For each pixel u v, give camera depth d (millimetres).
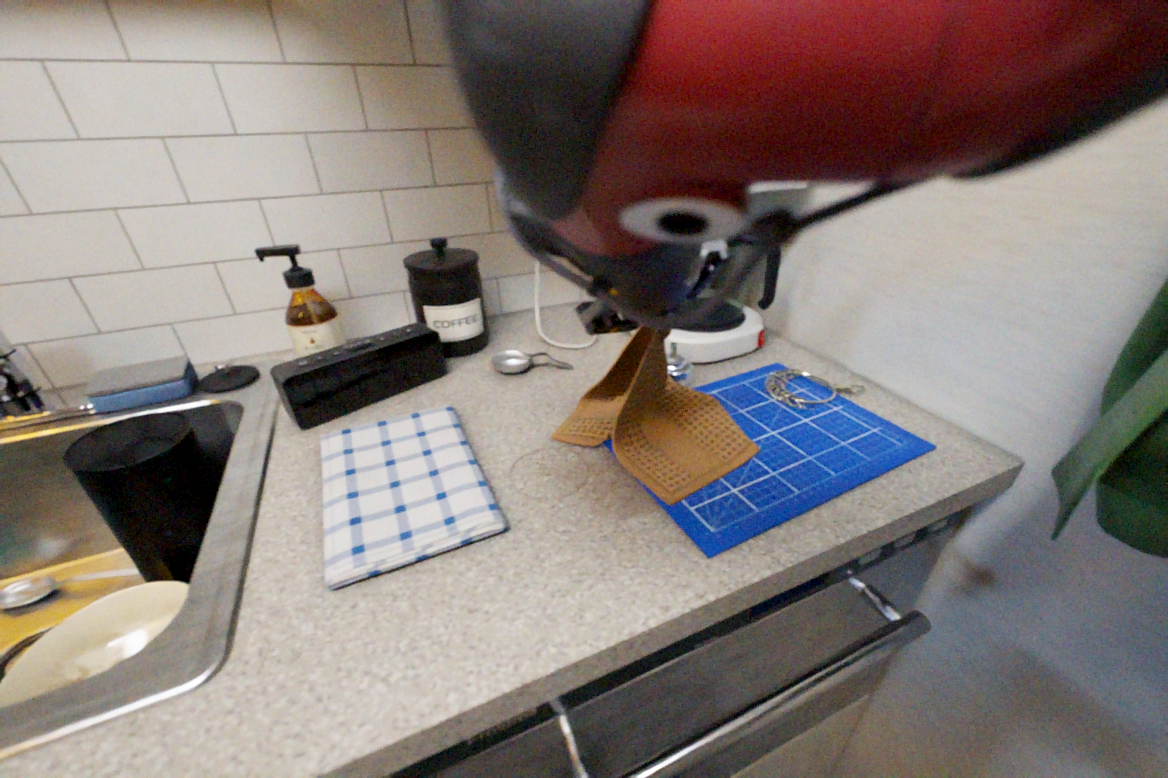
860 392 614
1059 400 460
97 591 583
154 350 671
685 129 137
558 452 515
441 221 745
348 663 323
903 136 129
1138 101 107
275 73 591
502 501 453
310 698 305
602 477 480
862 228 604
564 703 379
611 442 524
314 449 525
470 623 347
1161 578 421
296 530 425
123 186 582
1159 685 439
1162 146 366
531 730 379
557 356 710
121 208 590
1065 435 461
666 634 356
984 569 560
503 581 377
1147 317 331
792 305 736
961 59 112
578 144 143
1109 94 109
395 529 409
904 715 715
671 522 428
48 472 570
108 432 530
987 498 539
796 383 628
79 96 535
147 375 601
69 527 602
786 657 526
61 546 607
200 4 540
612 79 126
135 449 555
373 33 611
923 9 109
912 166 139
